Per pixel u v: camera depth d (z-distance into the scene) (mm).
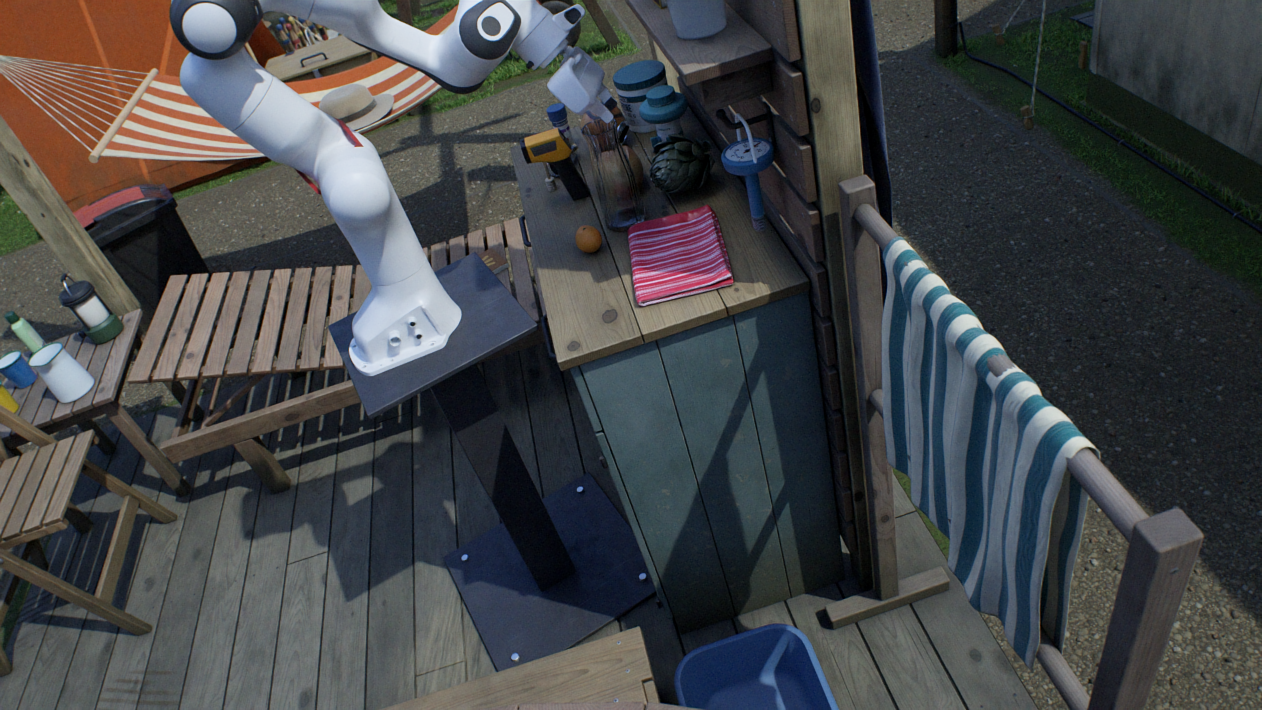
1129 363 2225
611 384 1437
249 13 1150
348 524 2446
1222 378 2116
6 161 2839
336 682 2047
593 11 4623
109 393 2419
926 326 1071
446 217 3738
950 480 1103
